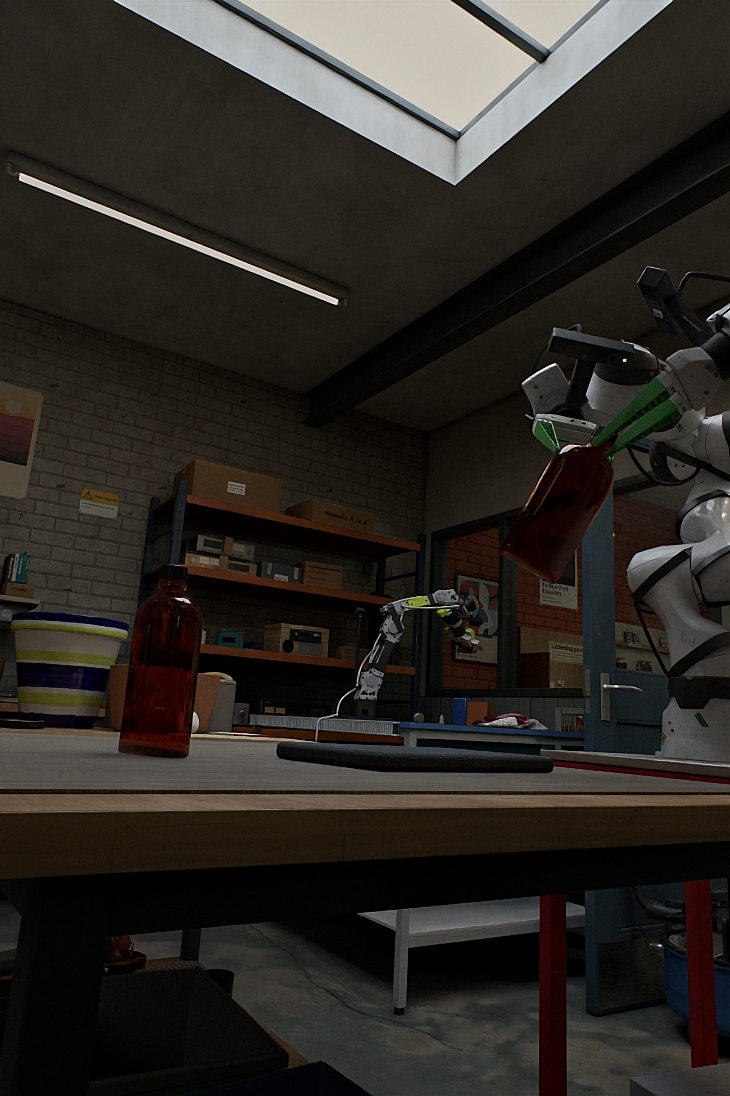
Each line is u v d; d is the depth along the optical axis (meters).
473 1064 1.998
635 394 1.254
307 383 4.771
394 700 4.597
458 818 0.506
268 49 2.562
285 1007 2.317
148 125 2.747
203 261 3.551
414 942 2.373
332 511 4.407
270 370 4.623
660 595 1.386
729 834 0.662
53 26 2.369
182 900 0.453
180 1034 1.413
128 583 4.120
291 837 0.439
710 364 0.928
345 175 2.939
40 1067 0.396
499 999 2.495
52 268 3.681
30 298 3.965
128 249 3.493
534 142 2.720
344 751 0.843
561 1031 1.321
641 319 3.822
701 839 0.640
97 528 4.077
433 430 5.405
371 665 2.994
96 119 2.733
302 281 3.580
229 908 0.468
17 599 3.524
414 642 4.505
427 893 0.548
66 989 0.408
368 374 4.382
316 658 4.107
